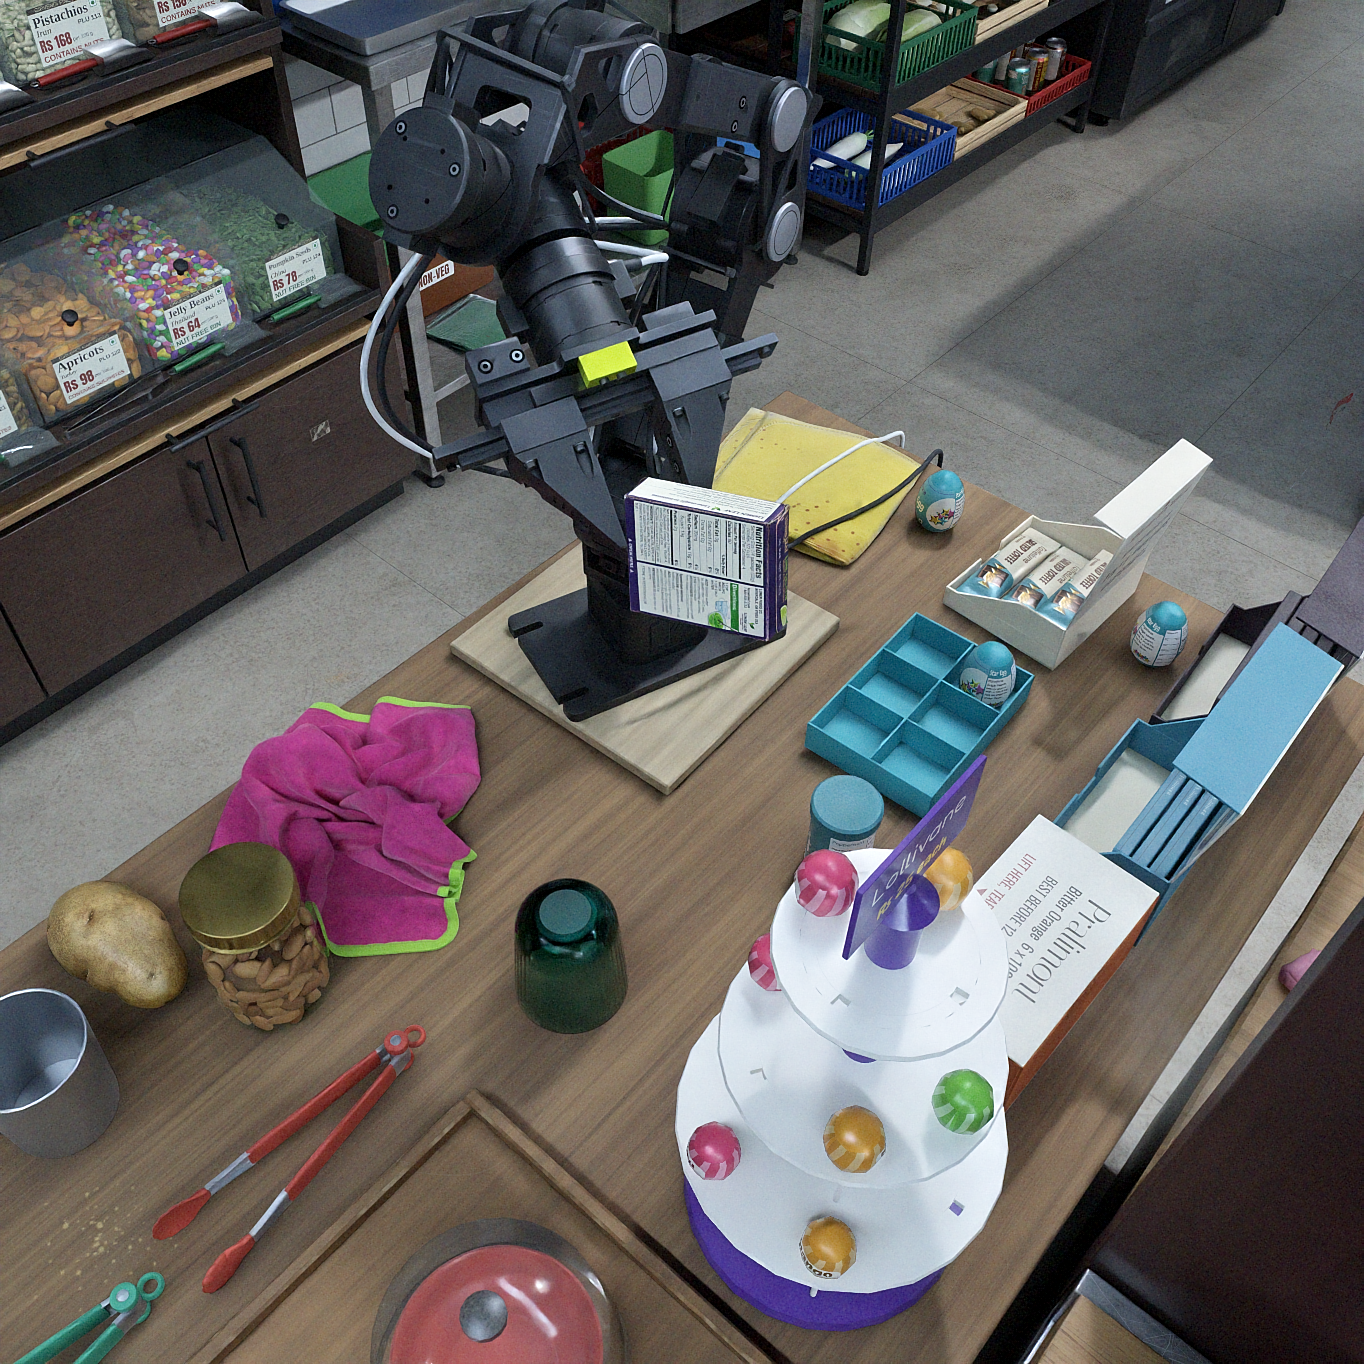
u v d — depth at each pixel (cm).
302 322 215.8
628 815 98.8
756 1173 69.8
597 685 104.5
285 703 223.9
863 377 293.9
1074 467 273.0
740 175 86.9
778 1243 67.2
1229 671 110.0
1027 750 103.9
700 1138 68.4
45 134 180.7
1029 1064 77.5
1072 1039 86.7
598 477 68.4
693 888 94.4
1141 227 344.9
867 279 323.0
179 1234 76.8
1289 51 432.4
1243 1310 66.6
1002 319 311.8
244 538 227.3
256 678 227.7
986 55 315.2
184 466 209.0
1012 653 111.2
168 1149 80.4
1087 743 104.5
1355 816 211.5
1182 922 93.1
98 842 203.3
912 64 293.7
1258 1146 58.0
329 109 259.5
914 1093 63.1
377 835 95.3
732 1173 69.7
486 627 110.1
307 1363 71.6
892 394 289.6
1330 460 276.8
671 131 305.1
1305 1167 56.5
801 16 296.5
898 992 56.4
